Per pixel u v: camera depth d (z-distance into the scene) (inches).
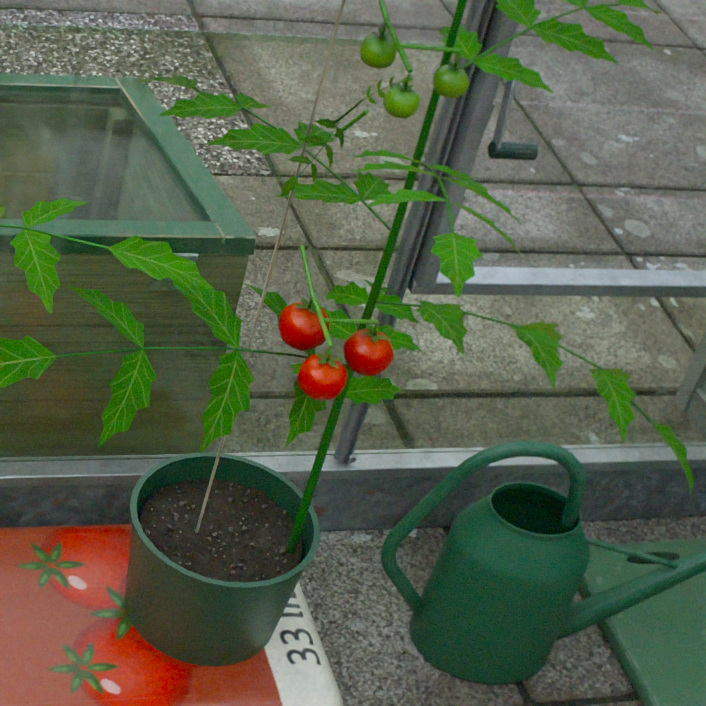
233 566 73.23
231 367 63.18
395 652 82.93
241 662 75.76
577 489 76.81
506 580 77.56
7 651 74.53
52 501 84.10
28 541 80.04
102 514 85.30
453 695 81.14
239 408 62.77
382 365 64.10
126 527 81.78
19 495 83.44
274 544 74.86
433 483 88.03
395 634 83.89
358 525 89.17
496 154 72.28
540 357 61.93
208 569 73.03
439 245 50.47
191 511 75.80
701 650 83.87
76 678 73.82
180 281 60.50
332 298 76.17
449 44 58.05
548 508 81.04
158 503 75.88
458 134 73.66
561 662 83.71
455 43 60.55
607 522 92.56
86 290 63.11
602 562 88.18
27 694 72.76
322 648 77.90
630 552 79.61
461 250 50.33
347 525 89.02
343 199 63.92
